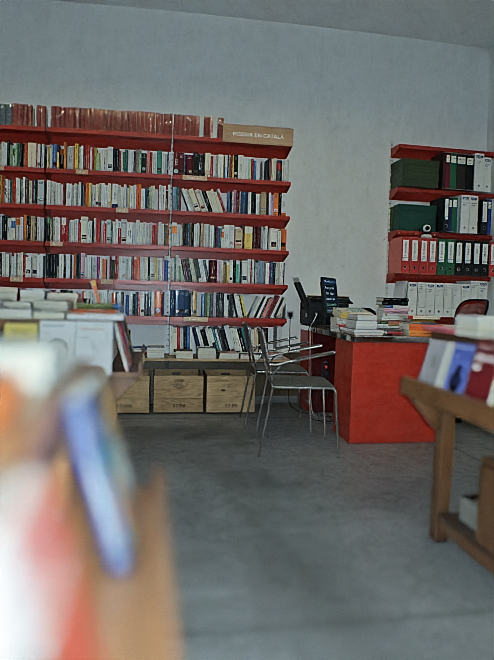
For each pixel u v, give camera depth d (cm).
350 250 526.5
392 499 279.2
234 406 471.9
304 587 191.8
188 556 212.6
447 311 520.0
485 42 524.7
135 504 94.9
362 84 518.4
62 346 83.3
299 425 435.8
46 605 37.5
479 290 520.7
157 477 95.1
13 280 455.1
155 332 501.9
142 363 264.4
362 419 385.0
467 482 307.3
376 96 521.3
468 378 192.6
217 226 482.2
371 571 204.1
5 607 28.3
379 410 386.6
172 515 251.9
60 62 474.0
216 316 486.8
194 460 336.8
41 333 238.8
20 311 238.4
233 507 263.8
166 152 493.5
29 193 457.9
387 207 529.8
